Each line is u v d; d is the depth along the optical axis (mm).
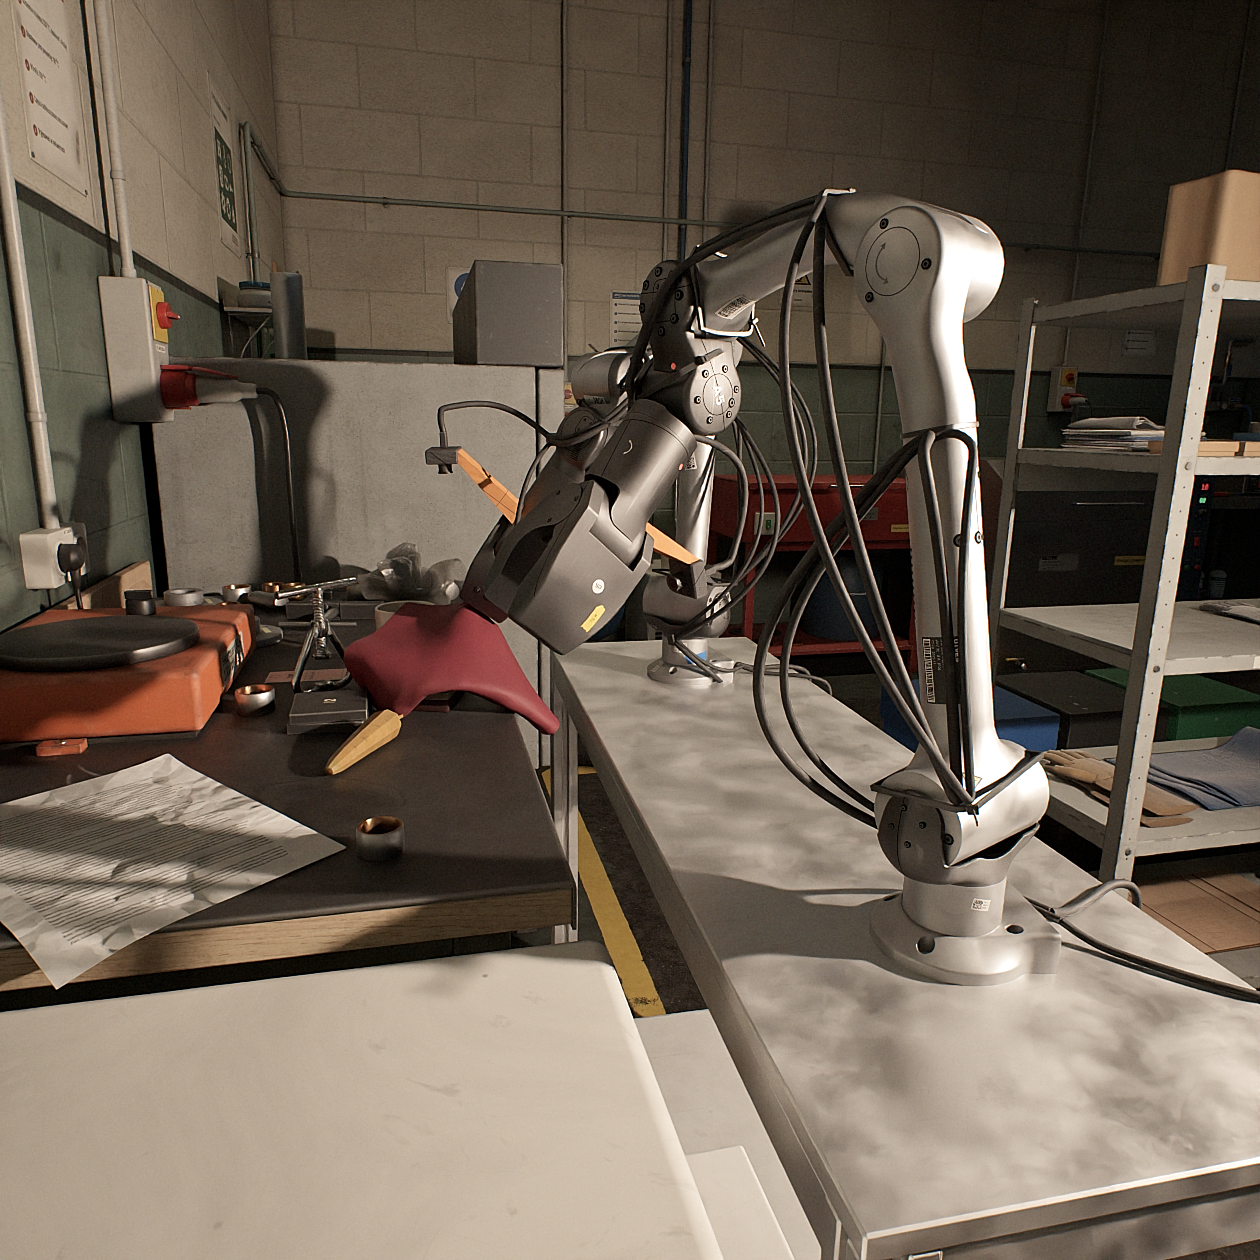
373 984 554
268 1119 446
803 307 4531
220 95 2616
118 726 914
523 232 4138
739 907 659
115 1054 490
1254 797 1809
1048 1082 488
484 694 1008
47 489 1218
